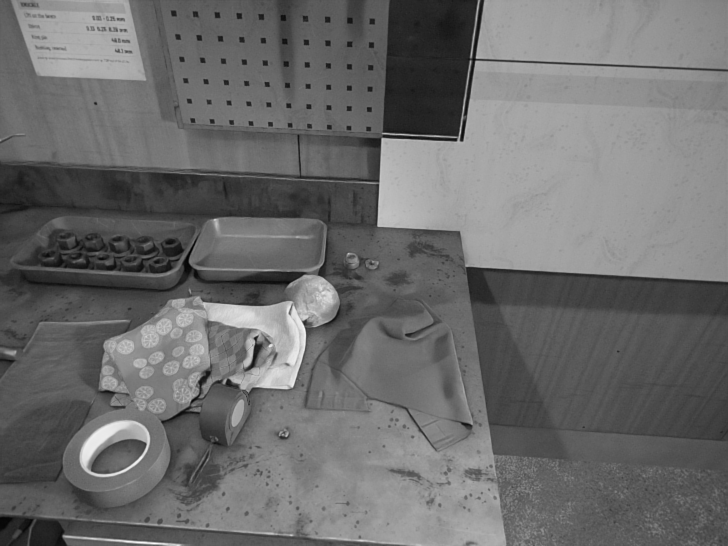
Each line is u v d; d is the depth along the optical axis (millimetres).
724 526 1528
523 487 1610
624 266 1173
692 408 1501
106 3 917
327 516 639
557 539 1488
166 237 1077
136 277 941
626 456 1659
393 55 932
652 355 1386
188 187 1132
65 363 818
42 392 773
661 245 1134
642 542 1487
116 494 628
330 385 795
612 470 1663
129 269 975
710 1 850
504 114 983
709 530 1518
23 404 755
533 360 1426
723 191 1048
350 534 623
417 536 623
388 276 1013
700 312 1288
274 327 875
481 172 1058
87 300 939
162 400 750
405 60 936
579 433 1605
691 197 1061
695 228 1103
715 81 923
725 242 1119
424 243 1104
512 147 1021
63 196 1167
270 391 788
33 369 806
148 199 1157
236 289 972
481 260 1188
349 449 713
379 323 862
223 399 693
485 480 682
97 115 1080
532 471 1653
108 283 959
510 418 1581
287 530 625
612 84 938
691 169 1025
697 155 1007
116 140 1111
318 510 645
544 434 1619
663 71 919
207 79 980
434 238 1120
